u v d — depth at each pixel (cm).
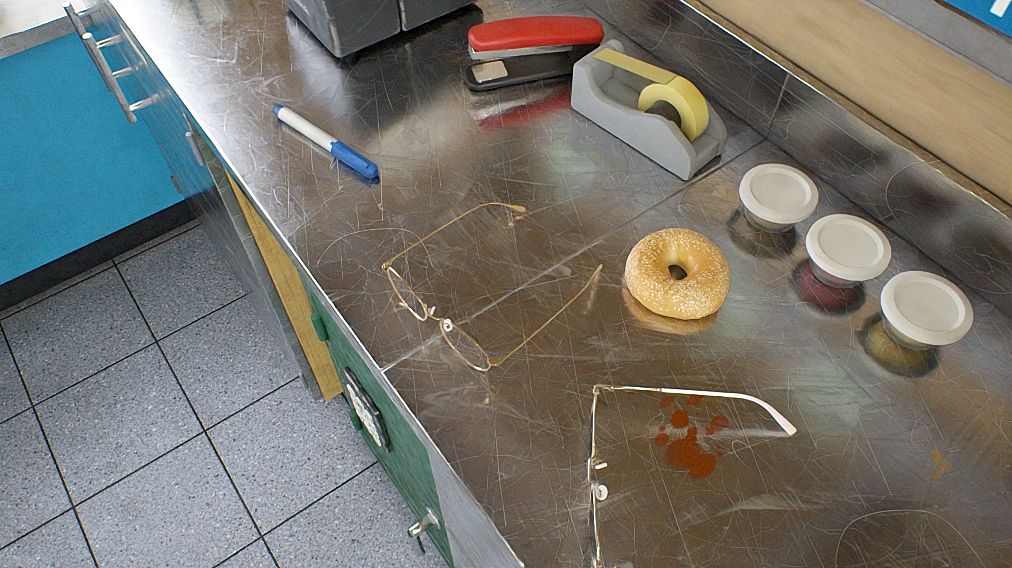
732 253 65.5
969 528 51.3
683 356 59.5
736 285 63.5
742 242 66.2
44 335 168.5
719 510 52.2
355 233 67.3
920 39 57.5
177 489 147.1
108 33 119.6
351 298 63.1
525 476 53.8
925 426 55.8
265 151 73.5
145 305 173.0
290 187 70.6
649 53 81.9
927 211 62.8
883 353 59.5
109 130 156.0
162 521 143.4
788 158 72.3
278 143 74.2
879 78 62.0
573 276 64.2
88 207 164.8
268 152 73.4
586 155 72.8
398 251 66.0
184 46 83.4
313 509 144.5
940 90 58.2
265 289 116.5
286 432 154.0
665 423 56.1
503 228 67.4
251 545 140.6
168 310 172.1
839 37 63.2
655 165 71.9
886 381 58.0
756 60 70.0
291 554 139.6
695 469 53.9
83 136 153.4
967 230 60.6
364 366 100.5
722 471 53.9
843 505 52.3
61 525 143.2
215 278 177.4
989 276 61.0
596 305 62.4
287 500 145.6
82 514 144.4
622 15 82.5
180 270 178.9
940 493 52.8
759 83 71.1
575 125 75.3
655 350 59.8
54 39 135.8
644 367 58.9
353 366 111.3
